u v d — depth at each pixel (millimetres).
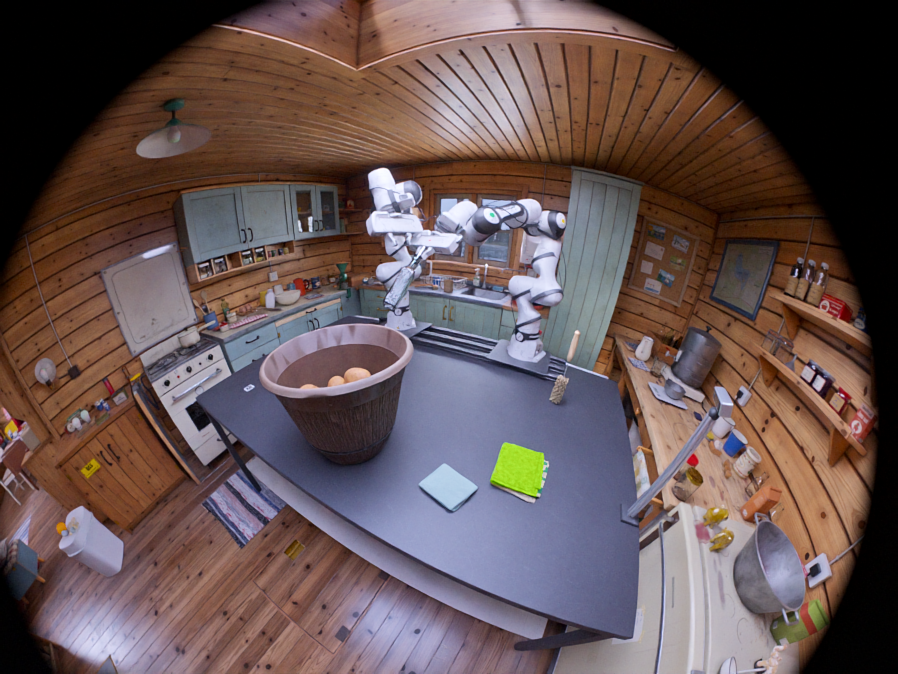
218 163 859
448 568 494
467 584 475
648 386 1134
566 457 742
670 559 466
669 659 267
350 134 994
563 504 611
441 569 493
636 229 1285
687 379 1032
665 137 413
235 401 942
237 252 1392
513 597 439
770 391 539
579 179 984
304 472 680
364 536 1098
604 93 335
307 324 2003
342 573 1148
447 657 851
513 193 1603
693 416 935
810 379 267
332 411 504
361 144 1185
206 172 907
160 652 568
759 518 414
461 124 902
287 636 857
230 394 984
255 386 1032
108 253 649
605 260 1223
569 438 809
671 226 1090
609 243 1144
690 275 1218
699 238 996
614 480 664
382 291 2197
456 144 1226
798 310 282
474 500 630
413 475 689
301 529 1320
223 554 1117
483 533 558
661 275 1369
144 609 703
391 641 904
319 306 2029
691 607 304
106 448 828
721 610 261
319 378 760
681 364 1050
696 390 1029
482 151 1320
